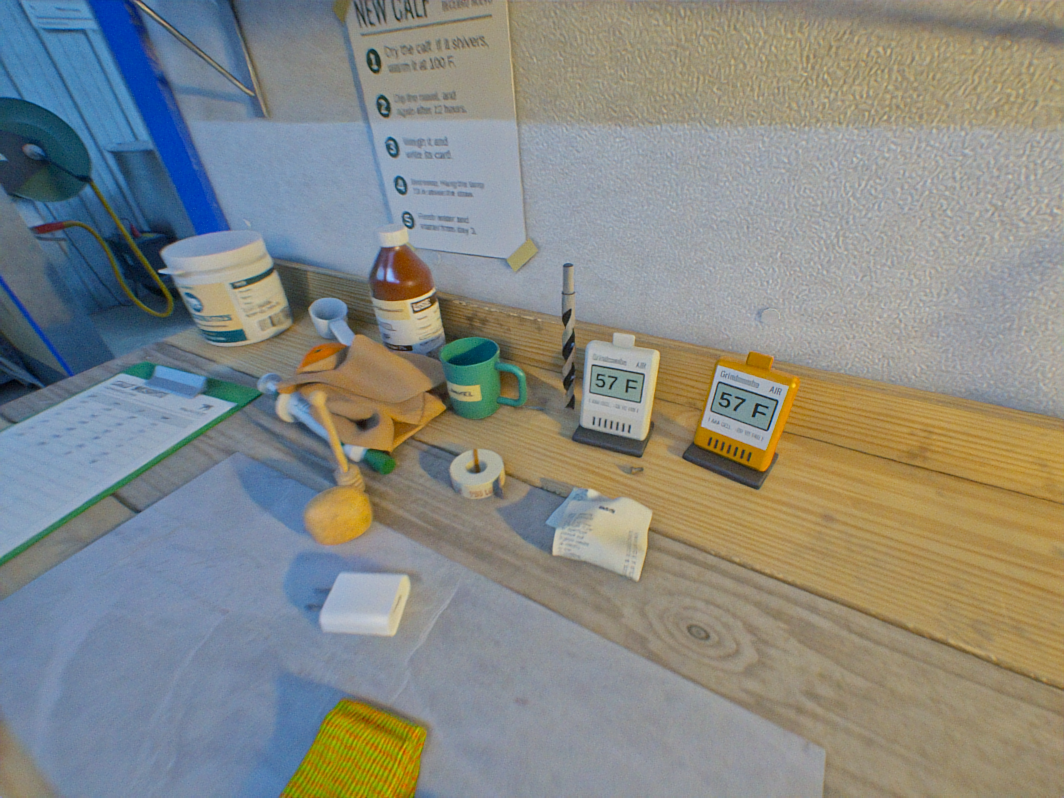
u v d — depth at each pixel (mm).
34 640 328
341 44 519
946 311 376
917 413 403
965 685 282
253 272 647
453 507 414
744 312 456
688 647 307
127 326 2935
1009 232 334
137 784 258
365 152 583
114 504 436
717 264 445
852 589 335
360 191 622
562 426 499
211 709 287
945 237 353
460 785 251
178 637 325
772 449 407
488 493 421
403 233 499
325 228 696
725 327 474
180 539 395
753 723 268
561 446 473
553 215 502
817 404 442
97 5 660
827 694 281
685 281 469
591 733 268
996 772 248
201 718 283
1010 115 304
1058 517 377
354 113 560
